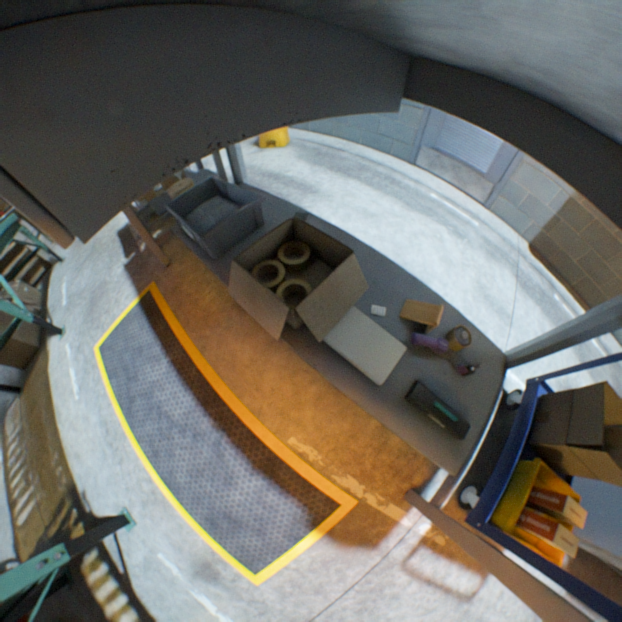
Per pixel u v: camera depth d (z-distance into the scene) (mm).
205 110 113
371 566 405
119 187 105
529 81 83
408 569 381
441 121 1079
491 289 959
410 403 532
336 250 635
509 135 192
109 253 1107
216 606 285
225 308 886
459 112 227
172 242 1095
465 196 1438
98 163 78
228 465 596
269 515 514
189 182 969
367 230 1110
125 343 786
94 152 70
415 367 579
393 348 576
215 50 72
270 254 705
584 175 131
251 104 138
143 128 87
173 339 806
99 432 579
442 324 641
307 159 1563
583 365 318
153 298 901
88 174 76
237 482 568
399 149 1586
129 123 76
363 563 415
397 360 560
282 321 534
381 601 315
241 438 646
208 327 845
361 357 565
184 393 707
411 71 212
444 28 60
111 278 989
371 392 550
